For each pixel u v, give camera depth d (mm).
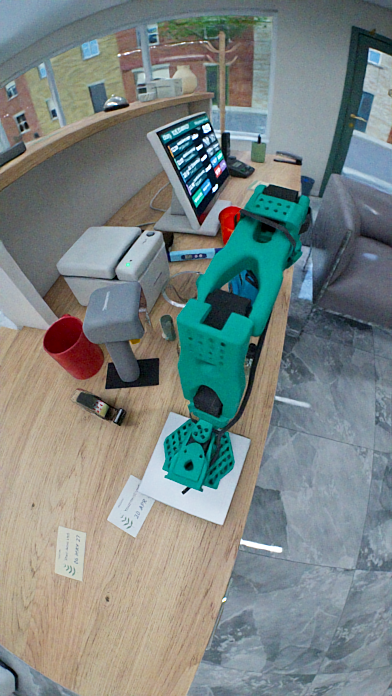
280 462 1084
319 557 906
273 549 935
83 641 261
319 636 747
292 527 968
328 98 1063
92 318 261
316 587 851
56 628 267
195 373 211
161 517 350
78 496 362
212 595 301
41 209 429
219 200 665
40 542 329
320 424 1146
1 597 278
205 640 270
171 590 305
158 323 490
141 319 280
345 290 929
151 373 441
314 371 1259
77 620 277
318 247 1049
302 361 1284
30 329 505
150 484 353
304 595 841
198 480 289
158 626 280
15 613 268
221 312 167
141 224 639
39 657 233
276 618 807
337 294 951
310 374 1253
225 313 167
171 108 666
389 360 1277
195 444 303
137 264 391
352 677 601
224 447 355
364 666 622
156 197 727
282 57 774
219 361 177
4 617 260
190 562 322
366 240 1015
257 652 740
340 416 1157
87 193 545
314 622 781
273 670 689
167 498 344
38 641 249
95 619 281
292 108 1296
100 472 378
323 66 736
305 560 906
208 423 310
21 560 313
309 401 1194
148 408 419
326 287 950
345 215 710
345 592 826
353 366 1266
